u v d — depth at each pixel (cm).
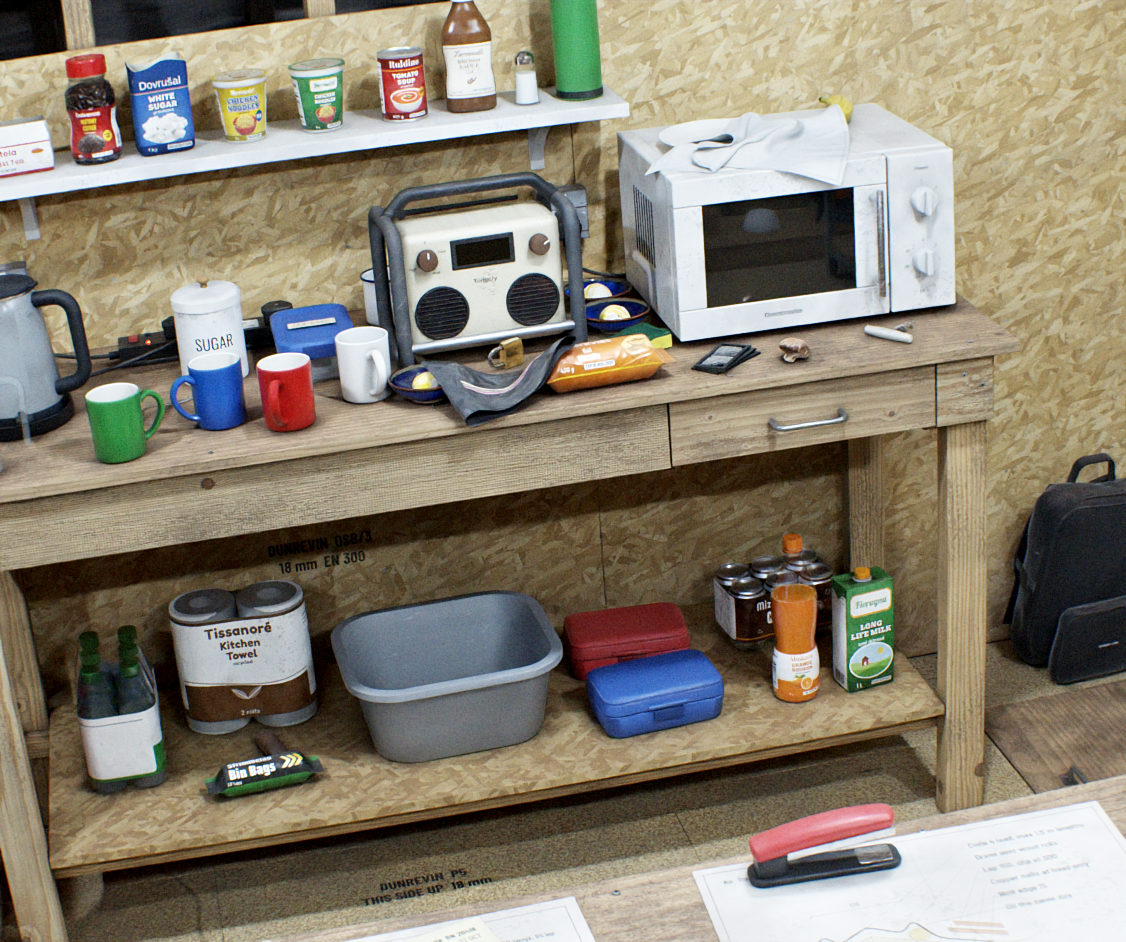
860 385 316.3
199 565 368.1
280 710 352.5
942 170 322.8
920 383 318.4
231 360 310.3
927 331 324.7
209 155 323.5
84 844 322.7
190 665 348.1
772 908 193.6
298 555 371.5
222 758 345.5
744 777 370.3
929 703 344.5
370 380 311.7
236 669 348.8
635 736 342.6
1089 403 394.7
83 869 325.6
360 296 356.9
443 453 306.1
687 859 347.3
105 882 352.4
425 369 317.6
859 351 318.4
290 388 302.0
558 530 380.5
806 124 334.8
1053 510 378.0
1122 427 398.3
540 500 377.6
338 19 339.0
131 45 333.2
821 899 194.2
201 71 337.3
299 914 340.2
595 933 192.4
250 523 303.6
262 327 340.2
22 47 387.5
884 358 314.8
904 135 330.9
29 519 296.1
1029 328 386.2
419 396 308.3
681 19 351.2
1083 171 377.1
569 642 361.6
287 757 334.0
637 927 192.8
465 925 194.8
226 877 351.9
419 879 347.7
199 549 367.1
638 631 361.0
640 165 332.7
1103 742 369.9
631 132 344.8
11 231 339.8
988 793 357.9
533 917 195.4
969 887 193.7
